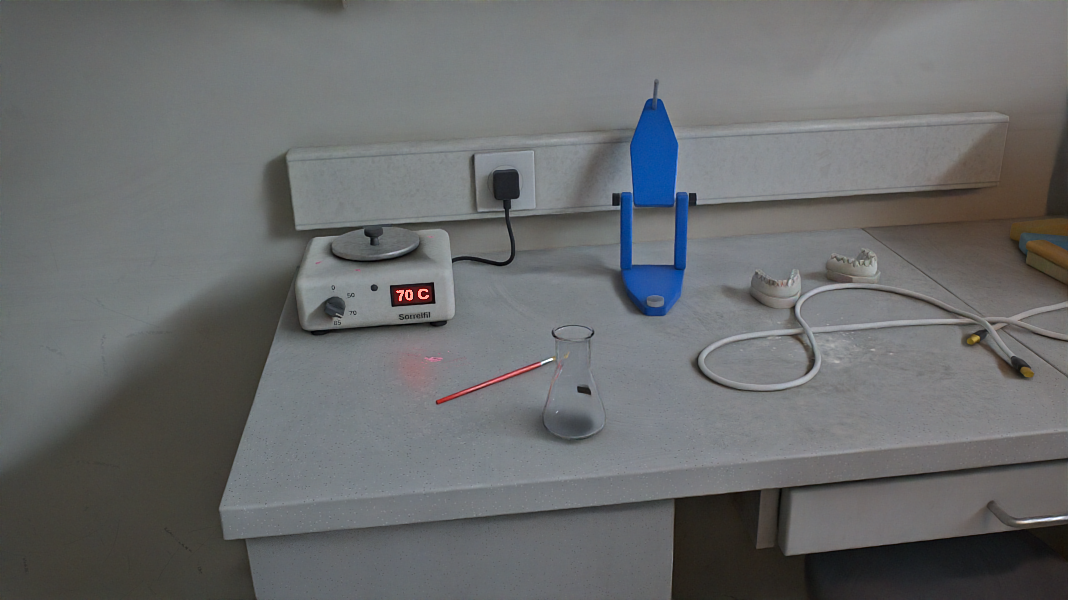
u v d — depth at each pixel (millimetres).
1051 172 1475
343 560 877
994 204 1485
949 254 1346
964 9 1357
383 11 1262
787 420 929
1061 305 1151
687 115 1368
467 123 1334
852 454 876
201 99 1277
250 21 1246
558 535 896
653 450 885
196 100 1276
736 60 1346
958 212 1482
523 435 917
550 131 1353
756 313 1172
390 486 842
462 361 1071
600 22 1302
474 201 1335
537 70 1317
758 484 876
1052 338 1082
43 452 1450
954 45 1376
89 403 1428
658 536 910
